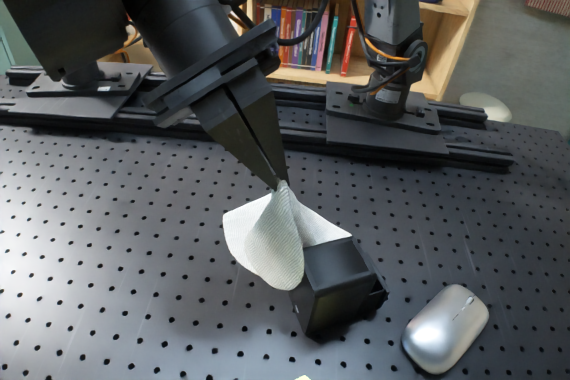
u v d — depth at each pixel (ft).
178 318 1.120
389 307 1.206
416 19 1.405
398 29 1.373
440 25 4.630
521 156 1.927
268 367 1.035
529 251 1.428
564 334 1.157
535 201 1.660
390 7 1.311
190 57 0.723
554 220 1.575
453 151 1.726
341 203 1.547
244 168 1.664
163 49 0.735
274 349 1.075
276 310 1.168
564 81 5.056
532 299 1.259
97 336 1.050
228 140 0.771
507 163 1.741
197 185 1.559
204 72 0.710
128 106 1.971
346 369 1.046
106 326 1.077
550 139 2.111
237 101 0.738
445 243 1.428
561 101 5.305
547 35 4.608
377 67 1.708
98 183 1.521
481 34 4.768
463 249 1.412
